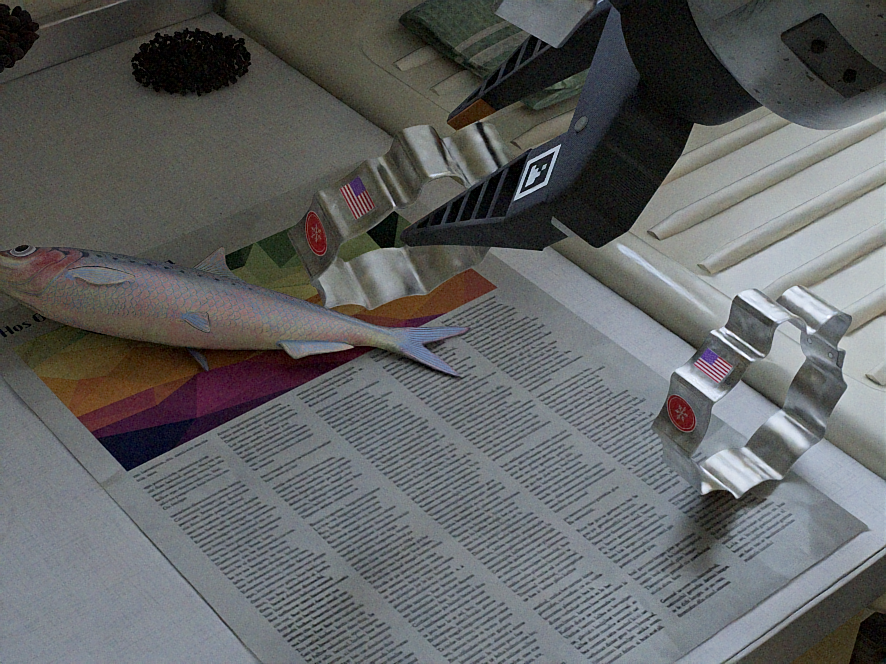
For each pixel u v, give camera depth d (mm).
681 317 812
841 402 756
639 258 840
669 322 818
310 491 721
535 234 550
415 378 782
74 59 1014
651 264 836
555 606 672
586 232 525
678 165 924
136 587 676
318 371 785
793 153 937
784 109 480
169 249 859
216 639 656
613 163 516
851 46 451
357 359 793
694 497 723
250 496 718
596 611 670
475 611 669
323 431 752
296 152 937
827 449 751
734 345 674
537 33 491
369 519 709
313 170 922
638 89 518
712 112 521
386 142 947
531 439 751
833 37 450
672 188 916
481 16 1028
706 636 661
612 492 725
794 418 746
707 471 731
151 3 1029
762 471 731
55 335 802
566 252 863
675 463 704
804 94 472
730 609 673
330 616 665
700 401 670
